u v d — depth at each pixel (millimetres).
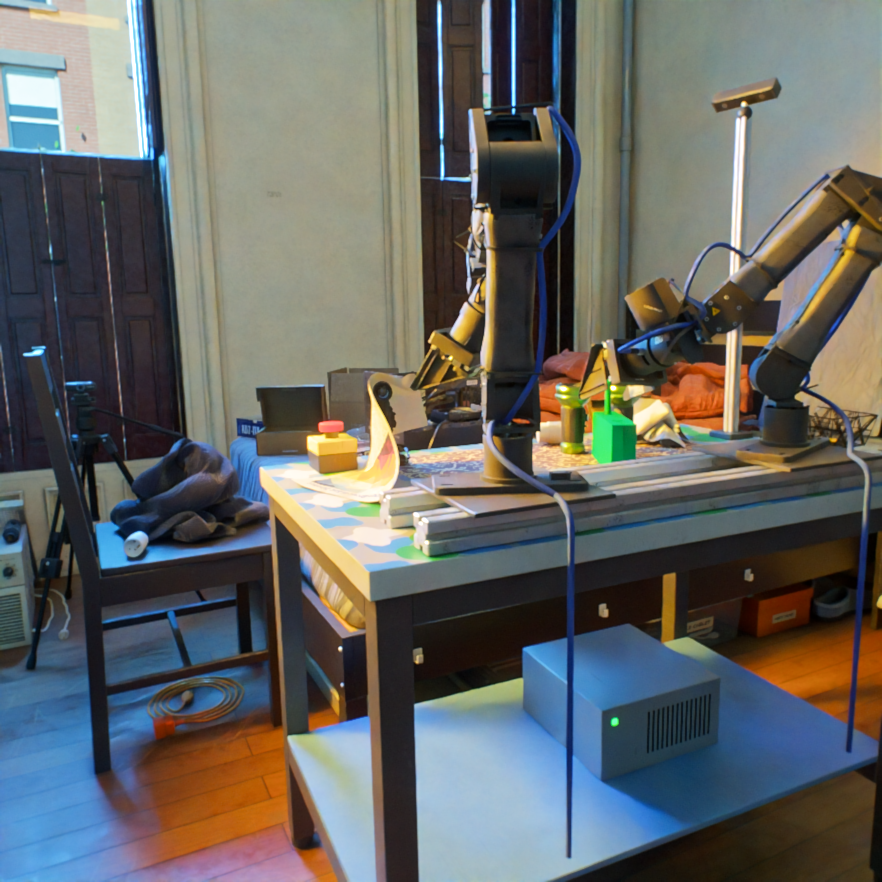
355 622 1608
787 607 2266
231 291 2852
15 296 2715
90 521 1900
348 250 3037
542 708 1348
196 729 1793
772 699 1433
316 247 2976
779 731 1325
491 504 838
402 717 815
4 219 2661
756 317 2881
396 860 838
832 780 1551
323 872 1325
